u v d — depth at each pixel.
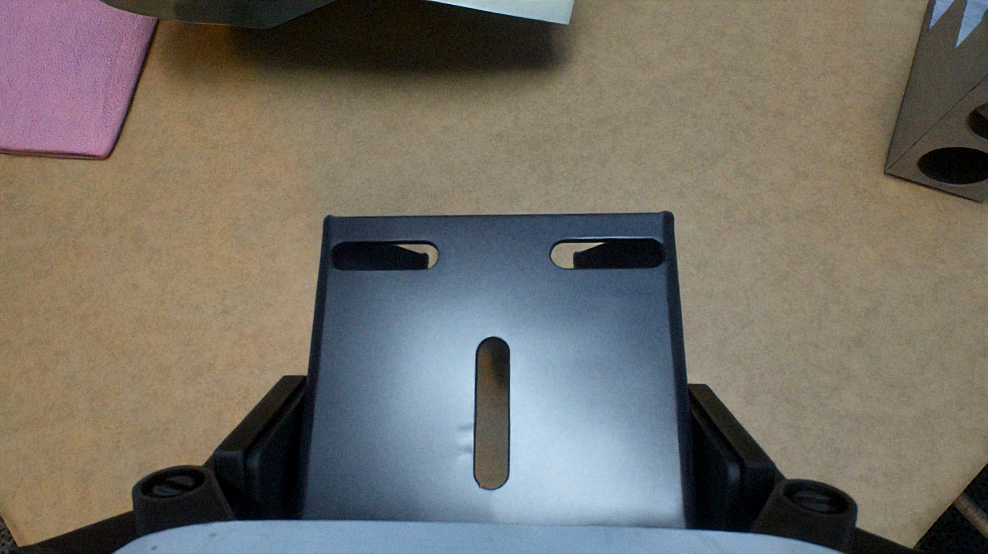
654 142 0.208
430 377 0.134
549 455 0.127
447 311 0.138
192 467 0.109
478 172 0.209
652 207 0.201
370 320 0.138
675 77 0.216
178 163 0.218
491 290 0.139
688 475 0.124
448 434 0.129
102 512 0.181
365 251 0.156
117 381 0.194
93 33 0.234
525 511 0.124
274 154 0.216
